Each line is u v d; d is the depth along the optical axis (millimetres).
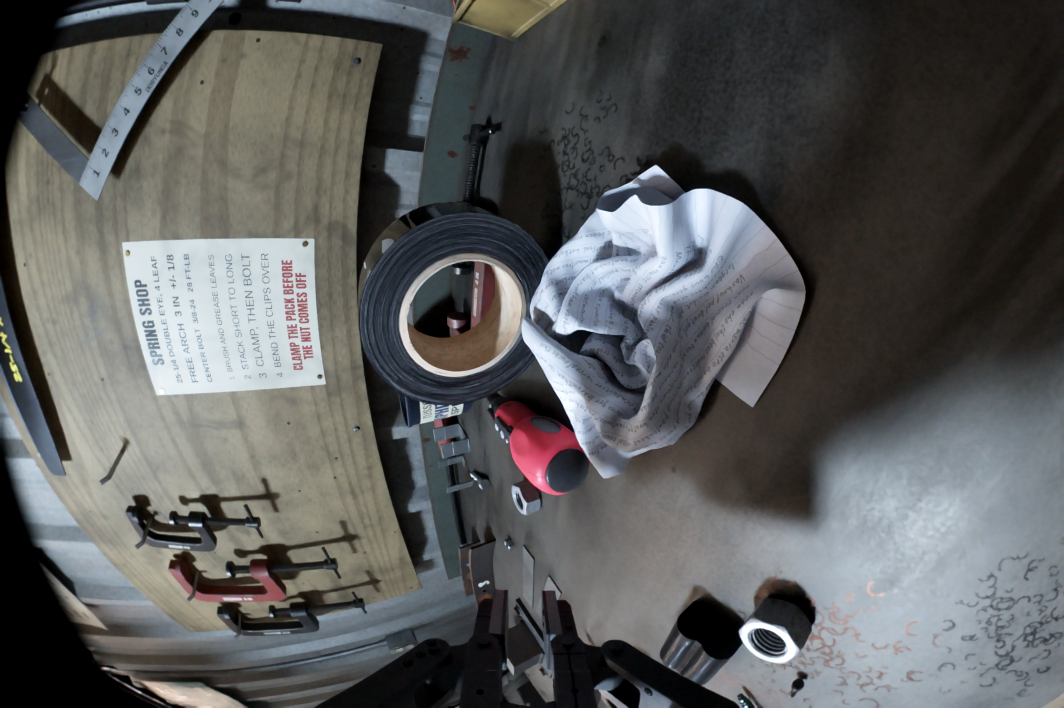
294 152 255
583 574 242
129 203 118
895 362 85
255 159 225
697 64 135
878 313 90
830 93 92
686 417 142
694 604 146
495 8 229
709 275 121
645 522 181
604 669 80
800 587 105
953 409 69
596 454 165
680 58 142
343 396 392
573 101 213
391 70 326
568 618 110
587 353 162
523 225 275
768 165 117
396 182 390
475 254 182
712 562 143
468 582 571
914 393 80
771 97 111
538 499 281
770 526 120
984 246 60
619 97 178
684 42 138
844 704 70
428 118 388
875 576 80
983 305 62
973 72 50
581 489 231
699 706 56
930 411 75
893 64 71
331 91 255
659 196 139
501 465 359
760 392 123
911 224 79
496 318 245
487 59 356
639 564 186
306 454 367
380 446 513
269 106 212
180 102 131
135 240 135
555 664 77
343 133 285
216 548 252
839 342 101
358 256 397
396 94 346
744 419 132
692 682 67
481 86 367
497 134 319
